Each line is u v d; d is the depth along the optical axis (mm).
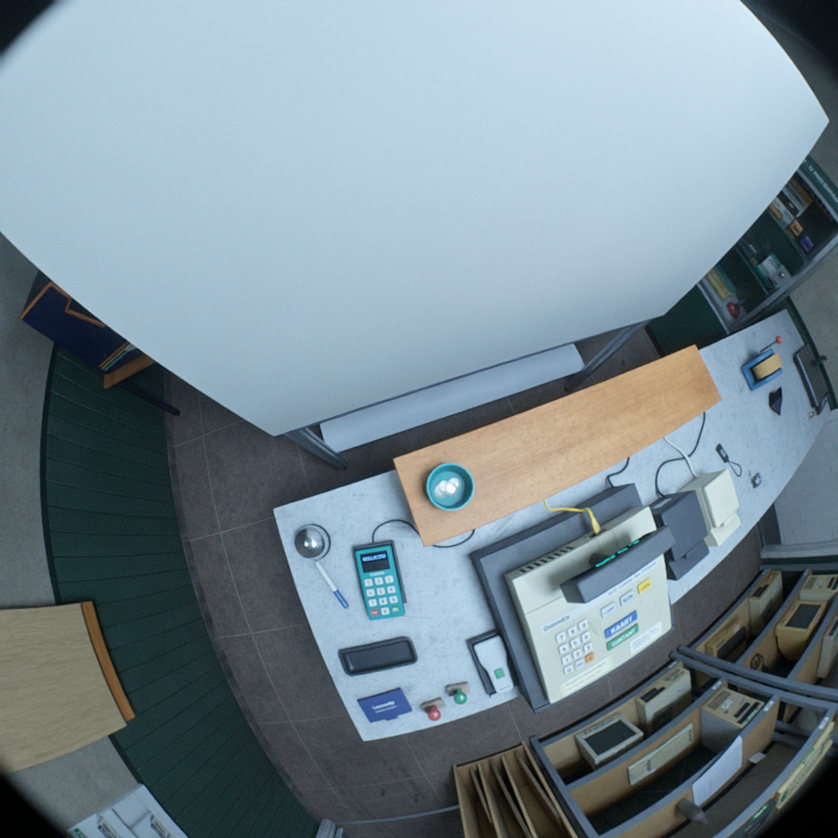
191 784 525
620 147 279
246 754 953
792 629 648
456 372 869
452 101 210
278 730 1196
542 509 728
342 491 746
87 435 1005
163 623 1048
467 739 1199
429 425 1746
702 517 585
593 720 1090
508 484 601
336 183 269
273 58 129
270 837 544
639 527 546
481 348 773
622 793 596
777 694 394
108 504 1027
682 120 219
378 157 254
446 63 170
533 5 109
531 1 105
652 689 1079
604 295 693
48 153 84
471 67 176
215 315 372
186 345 396
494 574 590
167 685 841
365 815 969
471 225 382
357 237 348
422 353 697
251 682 1296
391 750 1179
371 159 254
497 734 1202
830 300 647
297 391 661
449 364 802
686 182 341
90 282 224
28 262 641
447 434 1731
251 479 1658
